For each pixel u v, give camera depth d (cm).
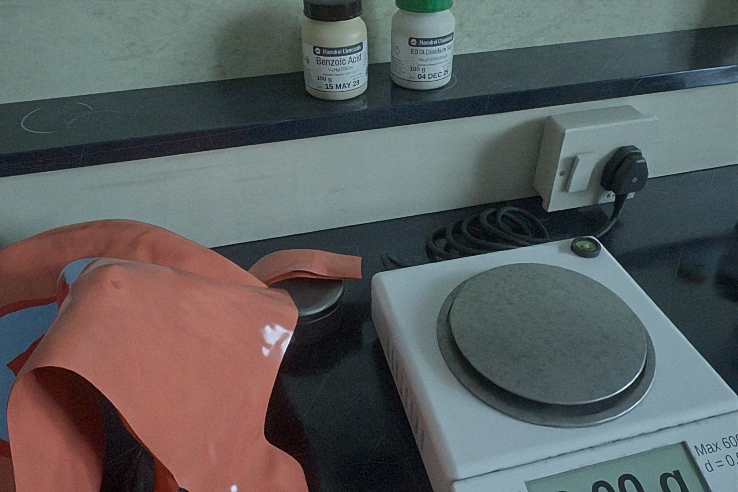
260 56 55.3
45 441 23.3
